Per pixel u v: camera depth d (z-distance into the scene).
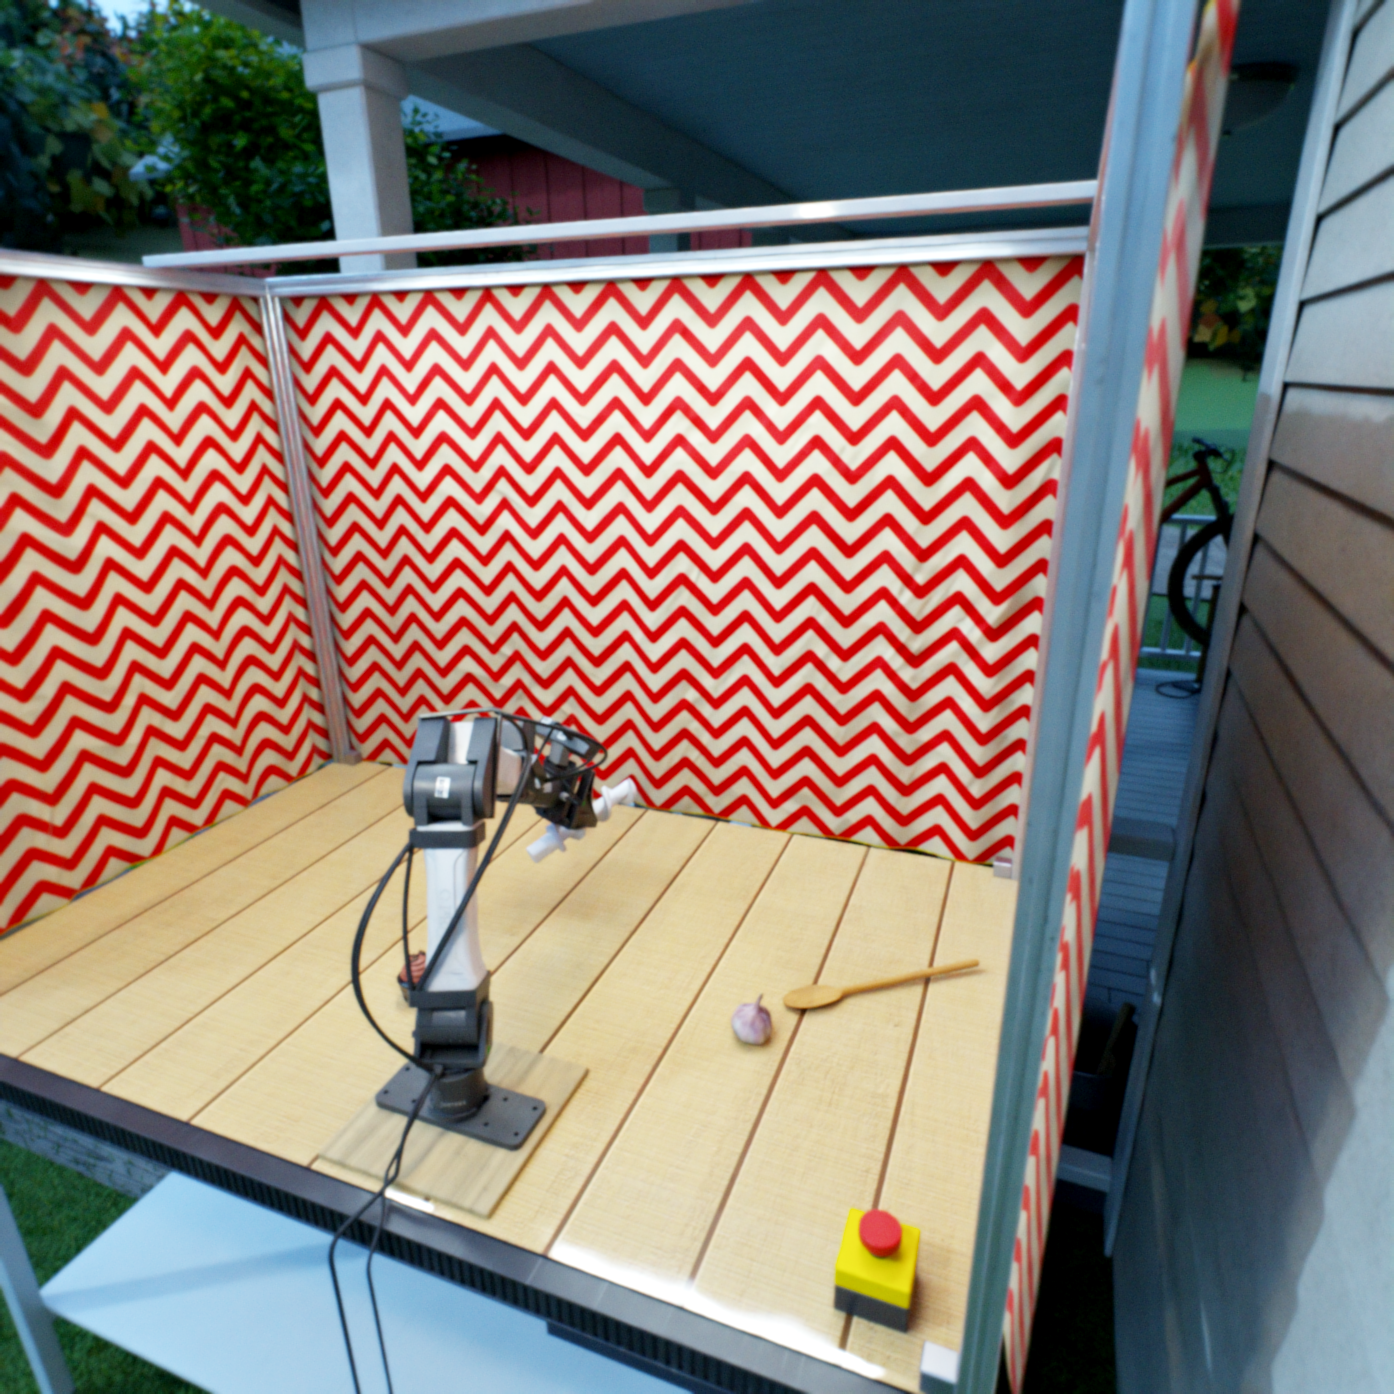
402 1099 1.057
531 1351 1.407
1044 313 1.278
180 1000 1.262
